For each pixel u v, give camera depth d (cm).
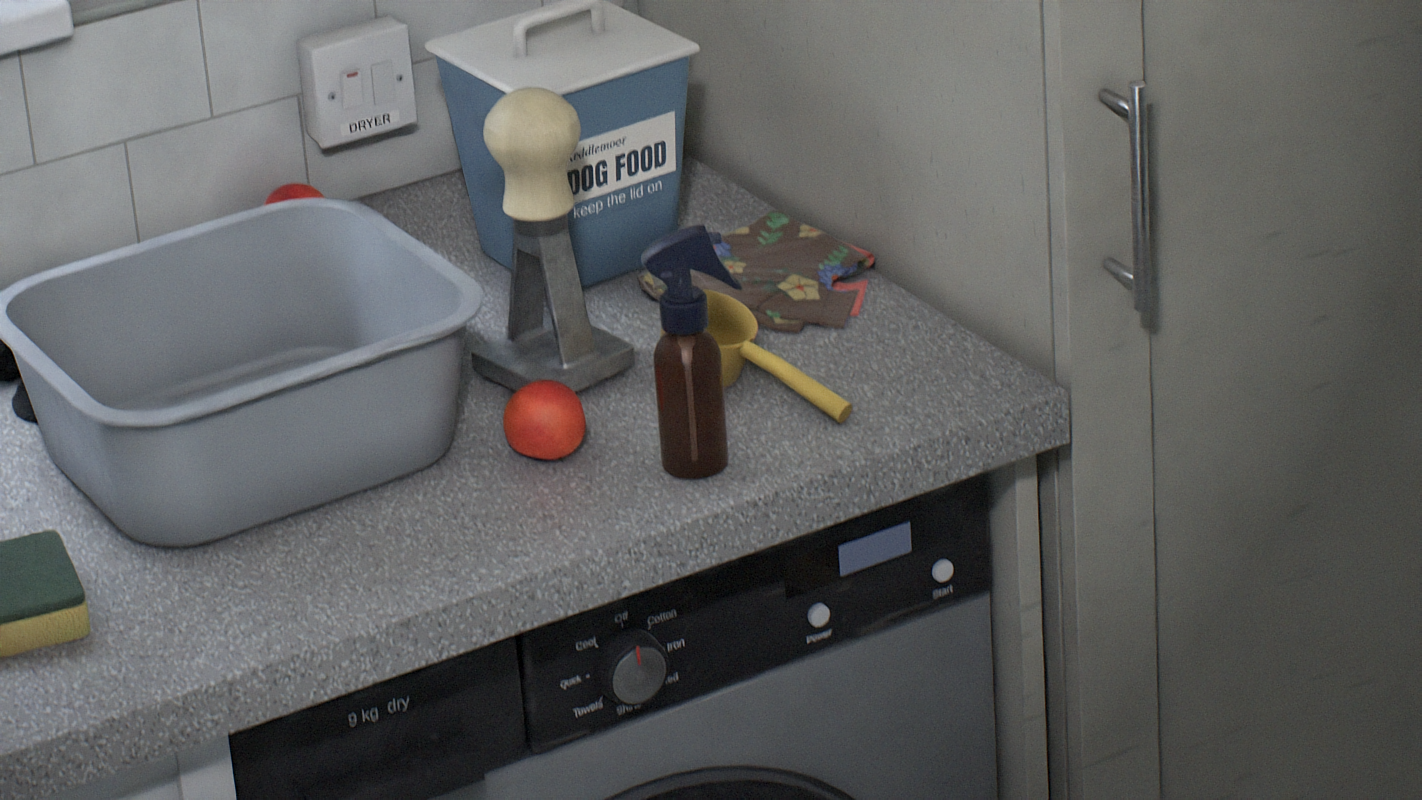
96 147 266.9
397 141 279.1
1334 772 264.0
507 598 219.9
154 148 269.2
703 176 277.0
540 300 247.1
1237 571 253.1
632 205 258.3
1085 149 234.0
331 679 215.4
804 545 238.5
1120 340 240.3
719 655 237.9
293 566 224.0
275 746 223.0
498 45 259.7
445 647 218.8
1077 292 237.3
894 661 245.9
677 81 256.4
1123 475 244.1
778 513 228.1
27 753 206.8
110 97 266.2
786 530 228.8
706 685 238.1
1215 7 236.8
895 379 240.8
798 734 243.7
